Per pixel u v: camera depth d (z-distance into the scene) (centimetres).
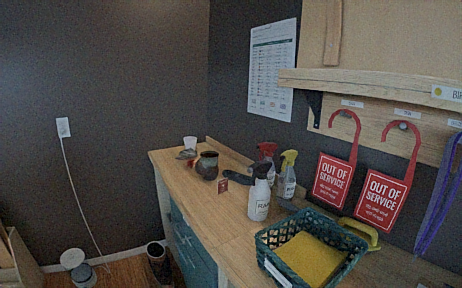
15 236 63.8
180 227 76.1
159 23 104.5
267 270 38.1
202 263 59.0
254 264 42.7
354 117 48.6
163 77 114.3
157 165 98.8
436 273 25.8
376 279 32.2
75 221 95.0
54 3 66.7
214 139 132.6
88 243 101.4
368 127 48.7
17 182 70.2
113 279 96.9
